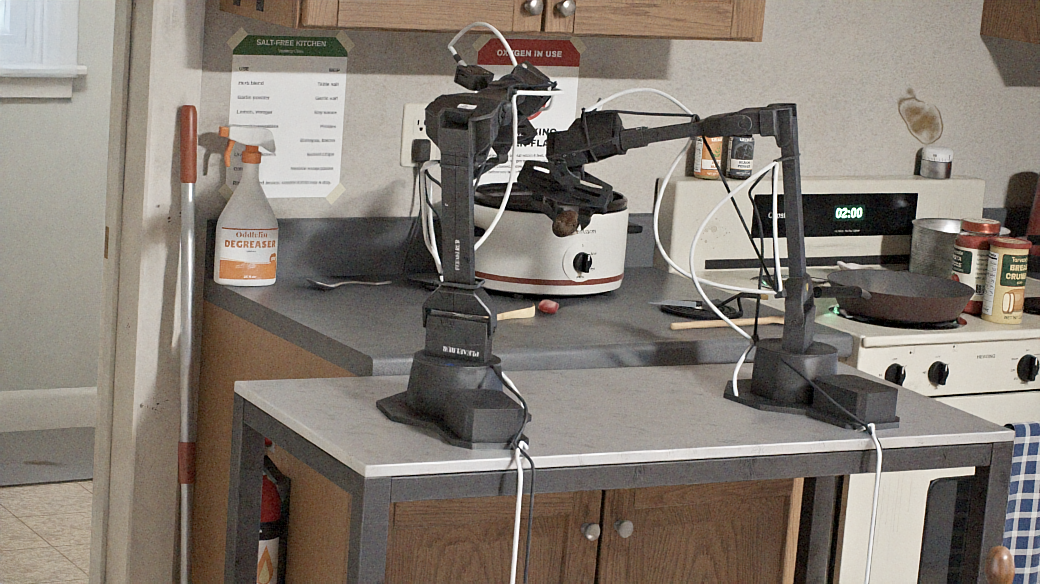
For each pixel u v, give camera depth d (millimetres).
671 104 4679
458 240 3424
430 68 4403
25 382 6753
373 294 4219
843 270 4471
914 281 4497
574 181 3845
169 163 4166
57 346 6780
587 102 4584
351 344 3807
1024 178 5166
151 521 4279
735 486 4142
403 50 4368
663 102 4669
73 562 5638
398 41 4360
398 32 4356
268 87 4249
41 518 5960
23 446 6571
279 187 4297
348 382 3662
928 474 4303
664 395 3738
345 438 3332
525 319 4105
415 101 4400
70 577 5528
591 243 4280
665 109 4675
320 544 3899
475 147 3375
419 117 4403
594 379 3810
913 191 4923
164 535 4295
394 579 3848
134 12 4175
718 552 4153
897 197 4902
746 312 4317
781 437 3528
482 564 3916
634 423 3545
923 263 4758
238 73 4216
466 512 3881
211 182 4231
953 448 3637
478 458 3281
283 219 4299
